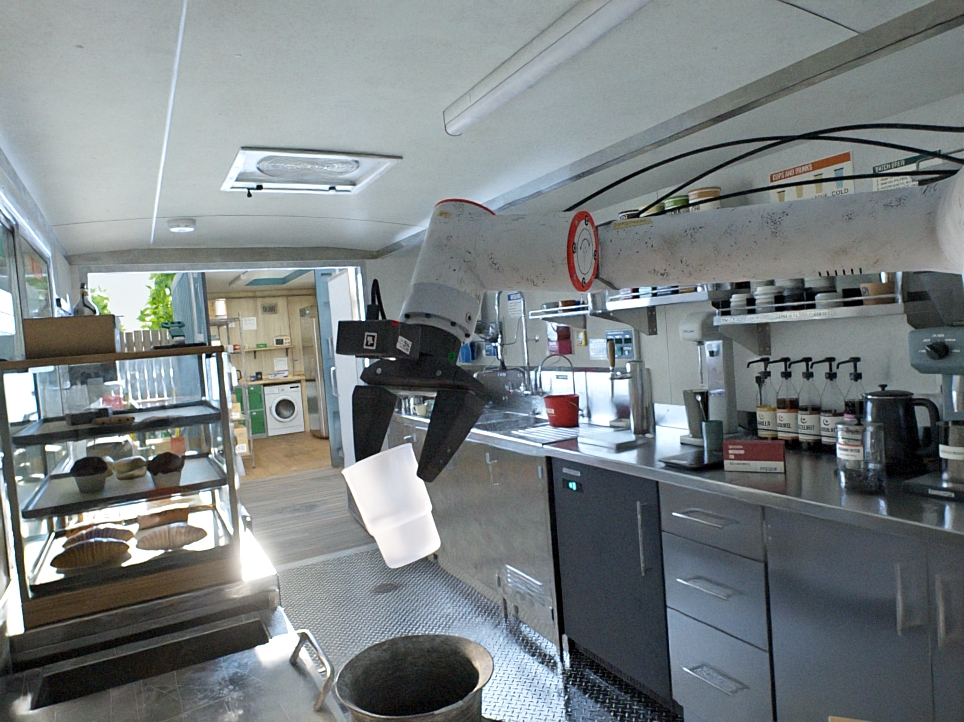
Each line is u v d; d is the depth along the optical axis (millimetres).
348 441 5063
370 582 3778
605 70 1659
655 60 1606
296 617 3370
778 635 1777
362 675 634
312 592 3695
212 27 1289
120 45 1308
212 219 3186
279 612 1328
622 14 1242
